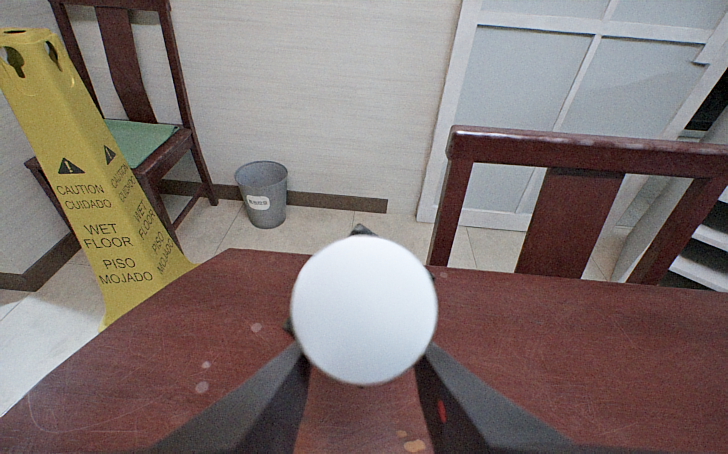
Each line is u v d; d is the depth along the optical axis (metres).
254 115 1.527
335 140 1.581
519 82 1.322
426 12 1.231
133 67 1.328
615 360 0.393
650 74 1.275
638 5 1.141
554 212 0.548
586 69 1.267
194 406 0.326
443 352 0.102
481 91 1.353
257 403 0.077
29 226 1.268
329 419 0.325
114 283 1.089
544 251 0.581
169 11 1.239
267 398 0.079
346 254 0.093
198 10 1.273
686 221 0.549
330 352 0.088
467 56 1.258
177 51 1.320
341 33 1.293
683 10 1.142
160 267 1.123
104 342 0.370
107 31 1.275
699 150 0.482
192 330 0.387
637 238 1.507
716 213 1.229
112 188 0.913
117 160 0.948
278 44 1.331
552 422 0.336
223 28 1.307
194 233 1.614
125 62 1.321
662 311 0.454
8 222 1.192
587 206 0.543
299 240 1.625
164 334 0.381
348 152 1.618
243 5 1.253
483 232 1.762
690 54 1.224
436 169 1.574
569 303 0.454
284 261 0.479
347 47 1.323
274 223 1.658
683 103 1.320
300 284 0.091
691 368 0.392
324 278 0.092
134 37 1.347
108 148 0.912
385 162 1.640
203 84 1.451
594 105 1.361
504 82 1.326
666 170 0.502
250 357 0.367
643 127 1.405
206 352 0.368
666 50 1.221
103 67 1.431
